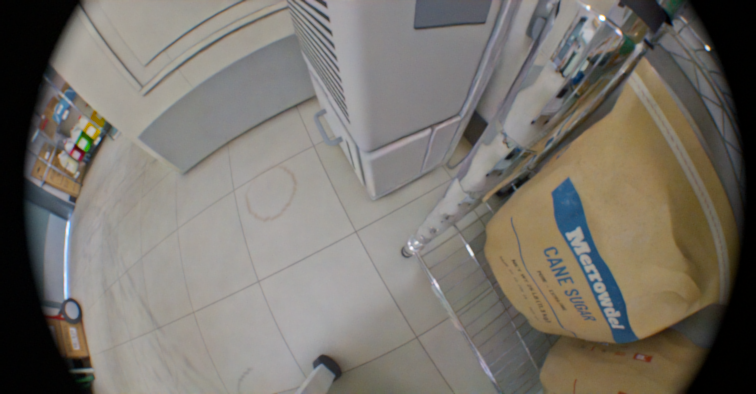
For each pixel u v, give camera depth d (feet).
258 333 1.318
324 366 1.076
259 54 1.426
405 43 0.512
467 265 1.563
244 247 1.602
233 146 2.029
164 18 0.584
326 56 0.646
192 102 1.340
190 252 1.548
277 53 1.526
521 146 0.204
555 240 0.548
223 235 1.635
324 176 1.865
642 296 0.260
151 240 1.555
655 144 0.237
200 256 1.541
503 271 0.921
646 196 0.269
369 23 0.408
